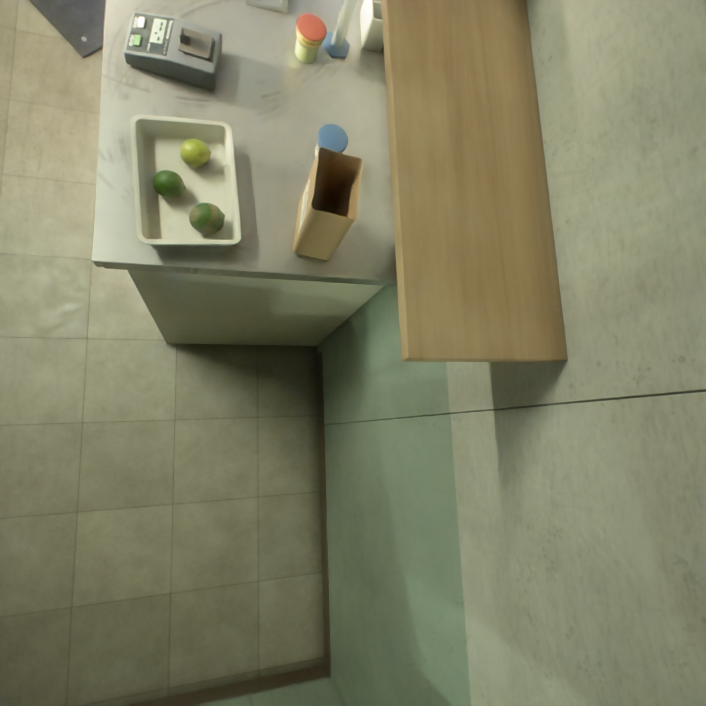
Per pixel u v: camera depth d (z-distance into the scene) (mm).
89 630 1478
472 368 739
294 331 1582
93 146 1733
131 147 894
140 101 914
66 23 1767
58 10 1766
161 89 932
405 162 514
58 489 1516
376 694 1157
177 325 1427
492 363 686
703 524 388
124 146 890
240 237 885
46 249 1625
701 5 394
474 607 727
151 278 995
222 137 938
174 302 1181
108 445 1583
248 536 1672
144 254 868
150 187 888
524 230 550
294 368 1828
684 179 407
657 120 432
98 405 1594
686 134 405
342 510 1481
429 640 877
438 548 845
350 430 1402
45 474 1512
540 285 543
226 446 1700
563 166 549
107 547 1531
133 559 1549
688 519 400
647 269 441
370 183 1046
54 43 1753
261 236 945
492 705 677
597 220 499
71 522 1512
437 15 564
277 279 1035
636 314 452
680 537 407
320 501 1767
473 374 736
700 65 394
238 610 1621
